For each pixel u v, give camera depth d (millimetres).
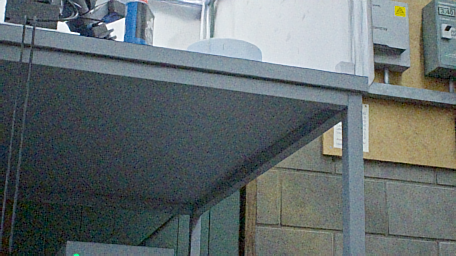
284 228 3052
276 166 3109
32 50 1380
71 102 1710
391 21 3284
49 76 1563
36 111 1777
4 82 1605
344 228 1527
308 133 1761
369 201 3177
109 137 1954
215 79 1509
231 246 2997
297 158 3143
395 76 3349
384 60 3276
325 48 1892
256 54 1595
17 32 1413
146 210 2643
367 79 1594
